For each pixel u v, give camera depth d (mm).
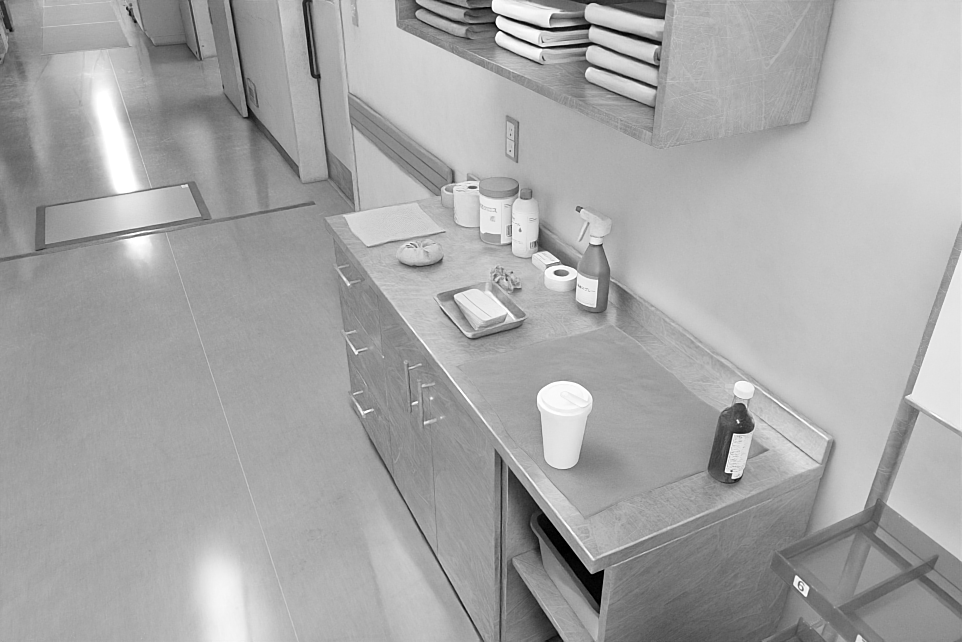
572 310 1858
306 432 2801
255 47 5388
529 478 1359
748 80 1147
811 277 1321
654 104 1240
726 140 1428
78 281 3835
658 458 1397
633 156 1700
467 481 1745
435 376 1778
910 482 1234
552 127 1985
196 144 5670
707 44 1084
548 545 1540
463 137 2511
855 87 1157
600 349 1708
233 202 4698
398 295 1932
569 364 1659
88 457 2698
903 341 1185
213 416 2889
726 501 1303
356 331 2412
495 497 1611
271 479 2591
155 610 2143
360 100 3391
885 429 1254
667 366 1649
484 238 2180
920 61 1056
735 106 1160
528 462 1393
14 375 3137
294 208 4605
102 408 2940
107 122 6179
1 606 2161
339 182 4830
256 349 3281
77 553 2323
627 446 1426
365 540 2354
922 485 1215
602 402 1542
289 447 2731
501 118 2234
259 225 4396
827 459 1386
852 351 1278
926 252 1115
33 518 2450
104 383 3081
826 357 1332
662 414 1507
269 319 3494
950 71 1022
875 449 1283
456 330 1786
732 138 1413
